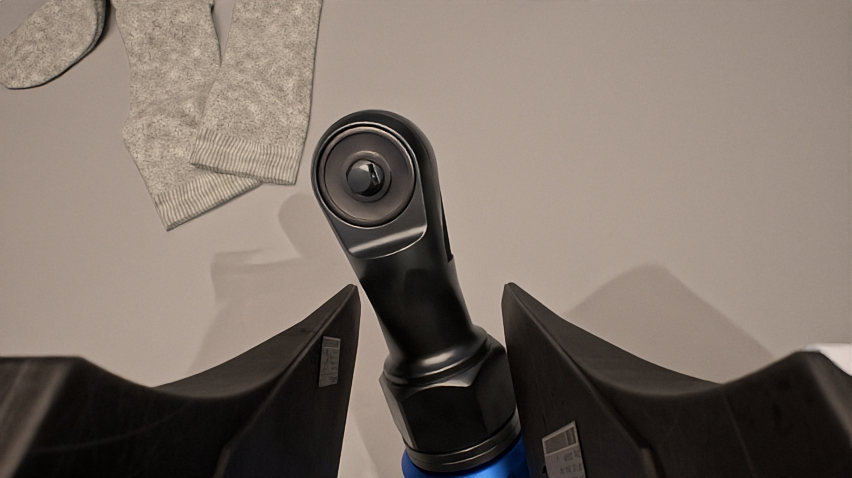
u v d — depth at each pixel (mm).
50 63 436
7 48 445
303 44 425
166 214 376
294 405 87
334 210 134
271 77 414
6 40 450
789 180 360
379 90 412
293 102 404
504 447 139
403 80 414
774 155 367
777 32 405
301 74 414
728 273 339
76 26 450
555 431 96
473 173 379
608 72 403
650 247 349
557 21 425
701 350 323
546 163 378
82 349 352
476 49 420
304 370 92
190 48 431
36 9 473
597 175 372
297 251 367
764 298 331
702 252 345
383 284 133
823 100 381
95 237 382
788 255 340
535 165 378
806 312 326
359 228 133
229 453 61
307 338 100
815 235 344
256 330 348
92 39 440
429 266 132
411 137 128
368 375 332
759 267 339
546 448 104
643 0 426
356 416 323
